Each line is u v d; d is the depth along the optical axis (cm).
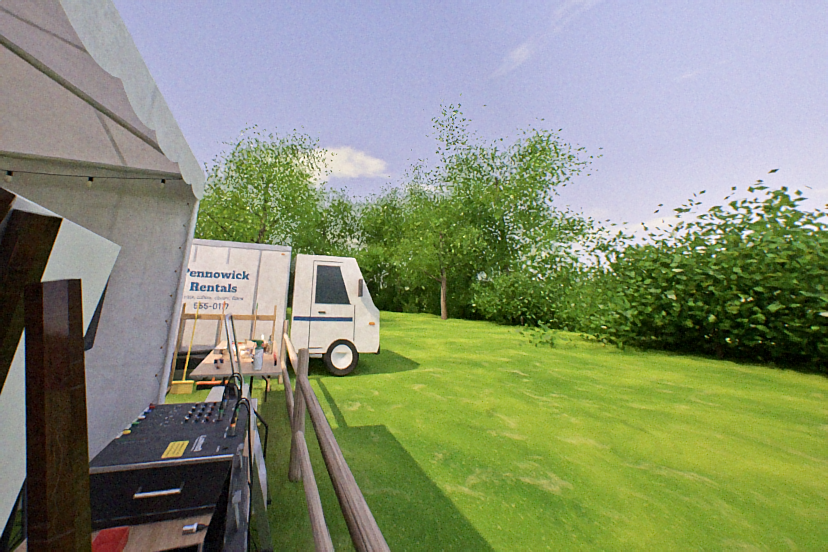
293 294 547.4
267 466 244.3
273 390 429.9
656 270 877.0
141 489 88.5
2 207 16.0
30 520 15.5
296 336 519.0
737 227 833.4
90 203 234.4
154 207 246.5
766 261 686.5
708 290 803.2
